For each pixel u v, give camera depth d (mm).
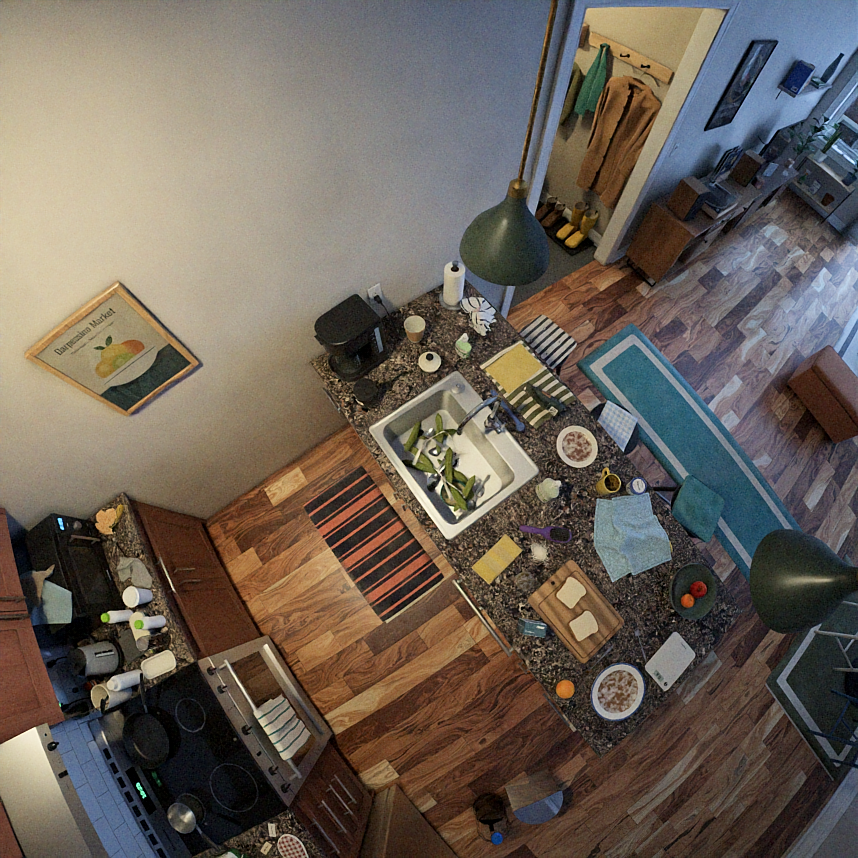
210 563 2169
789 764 1747
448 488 1771
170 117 671
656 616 1425
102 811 934
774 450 2607
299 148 952
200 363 1395
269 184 994
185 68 603
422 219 1523
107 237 792
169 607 1463
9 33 359
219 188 905
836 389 2348
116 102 570
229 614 1984
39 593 1154
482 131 1272
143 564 1507
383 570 2377
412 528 2473
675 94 1740
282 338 1605
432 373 1834
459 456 1869
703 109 1913
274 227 1134
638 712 1283
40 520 1345
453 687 2115
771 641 2090
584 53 2122
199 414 1624
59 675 1184
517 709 2053
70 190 641
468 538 1569
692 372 2860
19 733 714
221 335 1359
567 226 3274
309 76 784
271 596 2313
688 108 1790
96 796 959
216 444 1893
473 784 1881
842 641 2023
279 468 2602
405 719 2044
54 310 822
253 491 2560
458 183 1454
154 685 1326
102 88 531
